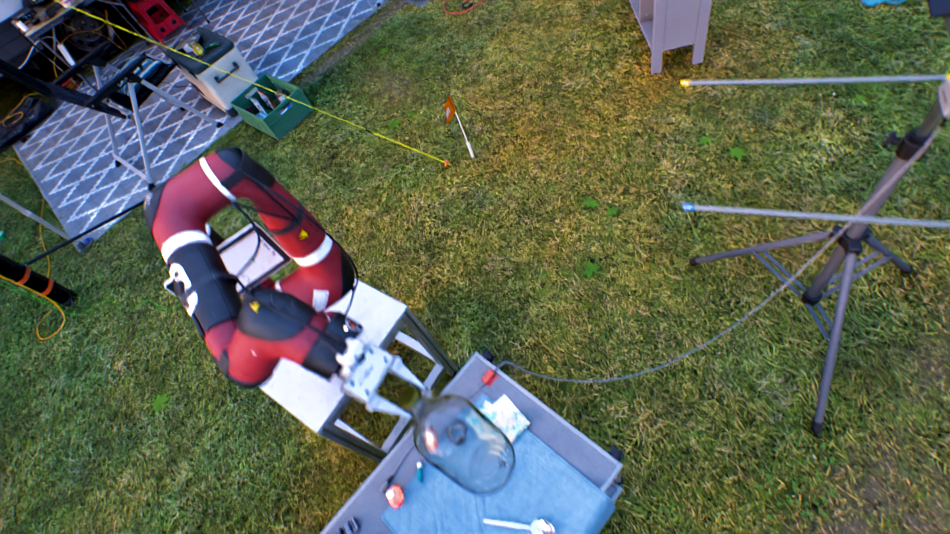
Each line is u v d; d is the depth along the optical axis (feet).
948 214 6.145
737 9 9.335
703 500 5.206
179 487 6.891
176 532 6.574
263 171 3.360
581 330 6.631
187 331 8.537
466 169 8.825
